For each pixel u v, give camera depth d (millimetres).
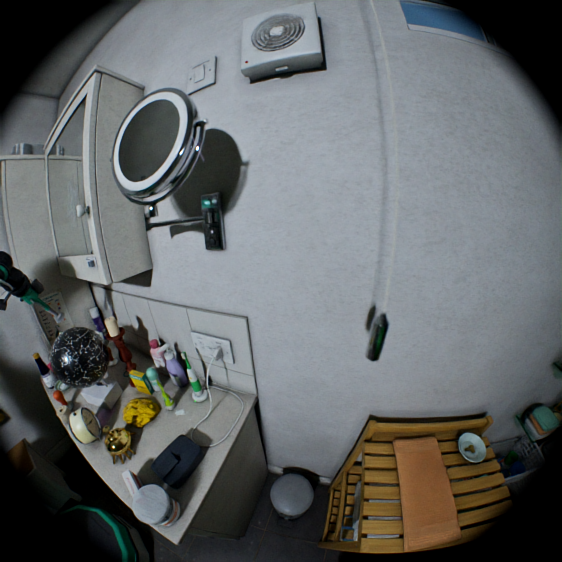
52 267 534
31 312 593
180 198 413
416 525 159
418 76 182
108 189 339
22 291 245
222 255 428
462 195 236
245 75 250
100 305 766
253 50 210
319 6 162
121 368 611
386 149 259
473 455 252
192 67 275
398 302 342
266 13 167
